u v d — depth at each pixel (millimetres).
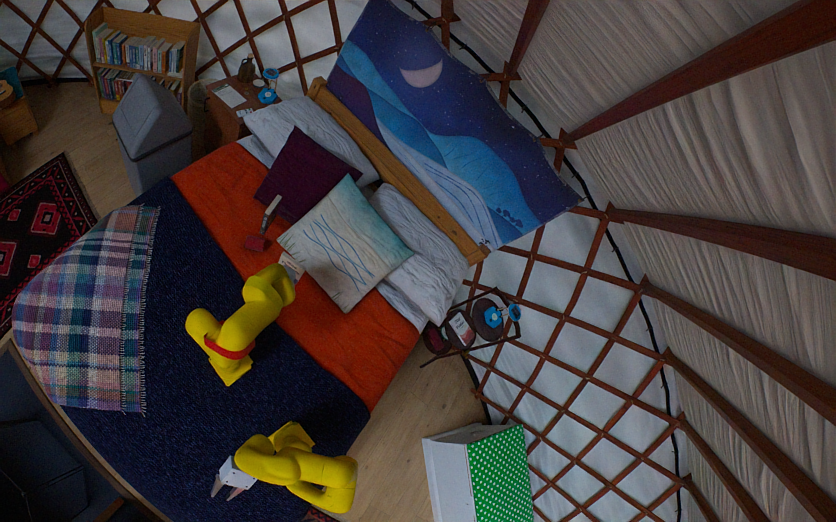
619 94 563
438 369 2269
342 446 1104
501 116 1246
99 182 1164
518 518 1538
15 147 703
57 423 650
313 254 1213
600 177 1168
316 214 1185
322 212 1187
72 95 1044
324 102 1556
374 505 1558
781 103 154
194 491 677
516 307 1585
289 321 1184
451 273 1586
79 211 1037
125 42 922
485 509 1445
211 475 744
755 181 269
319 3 1204
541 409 1926
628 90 512
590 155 1113
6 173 638
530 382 1925
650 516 1108
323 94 1522
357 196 1226
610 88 577
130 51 977
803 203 184
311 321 1246
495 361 2122
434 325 2146
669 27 259
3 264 616
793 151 167
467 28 1167
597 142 932
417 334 1566
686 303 808
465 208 1665
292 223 1288
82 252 675
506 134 1287
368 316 1417
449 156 1502
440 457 1789
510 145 1305
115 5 813
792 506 221
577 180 1354
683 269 760
